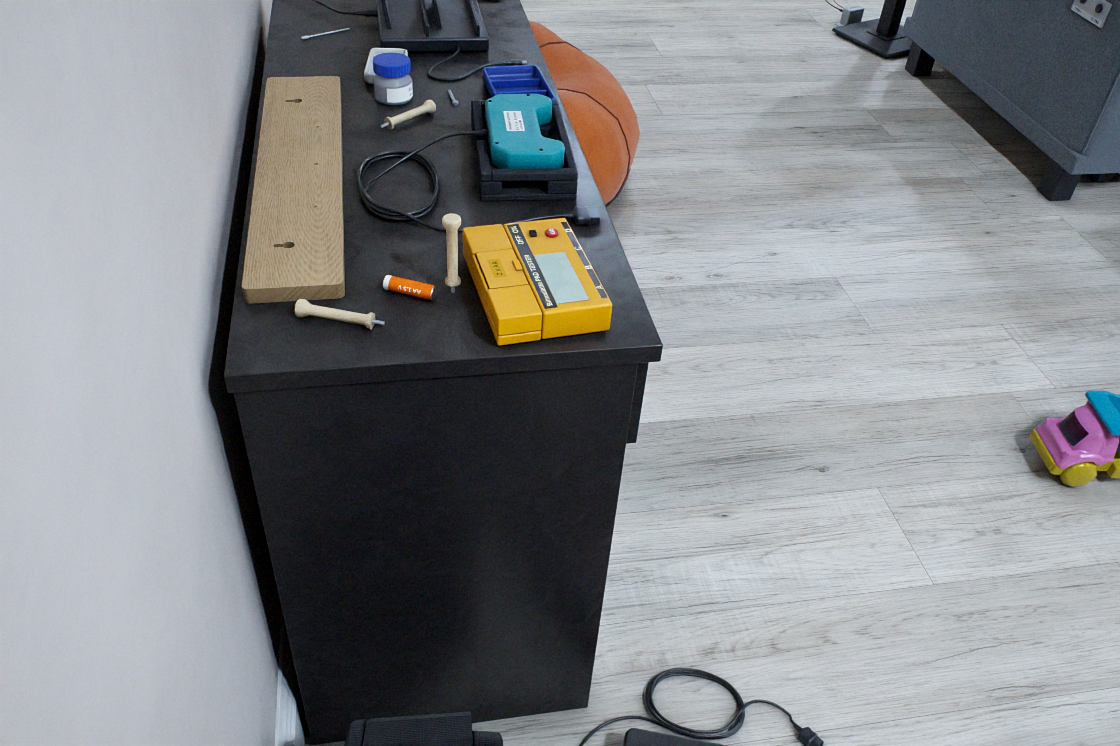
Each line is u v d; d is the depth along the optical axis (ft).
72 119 1.659
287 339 2.708
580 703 4.080
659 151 8.103
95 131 1.791
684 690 4.205
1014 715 4.208
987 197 7.827
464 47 4.321
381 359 2.666
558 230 3.029
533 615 3.591
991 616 4.610
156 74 2.336
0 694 1.202
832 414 5.664
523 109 3.563
